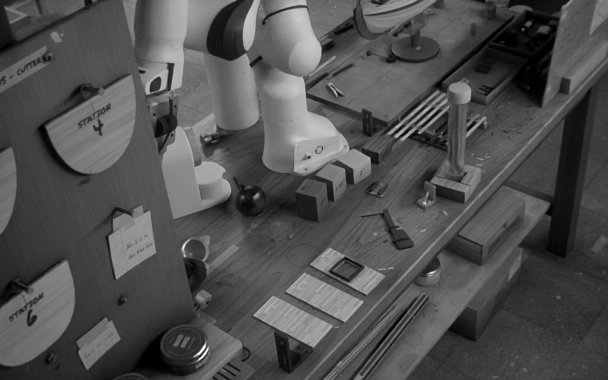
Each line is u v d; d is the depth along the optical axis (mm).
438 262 2542
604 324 2648
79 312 1048
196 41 1426
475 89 2310
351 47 2558
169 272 1162
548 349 2591
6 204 888
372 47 2510
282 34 1843
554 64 2138
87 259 1026
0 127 861
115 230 1045
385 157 2107
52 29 870
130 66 972
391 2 2177
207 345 1164
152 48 1364
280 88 1969
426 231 1878
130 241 1075
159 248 1127
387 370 2307
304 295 1750
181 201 1964
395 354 2349
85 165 957
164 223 1117
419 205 1945
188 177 1934
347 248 1857
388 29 2261
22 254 942
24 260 948
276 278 1803
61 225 974
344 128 2222
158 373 1165
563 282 2805
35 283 960
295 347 1647
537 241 2970
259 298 1761
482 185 1987
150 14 1342
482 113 2220
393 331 2372
